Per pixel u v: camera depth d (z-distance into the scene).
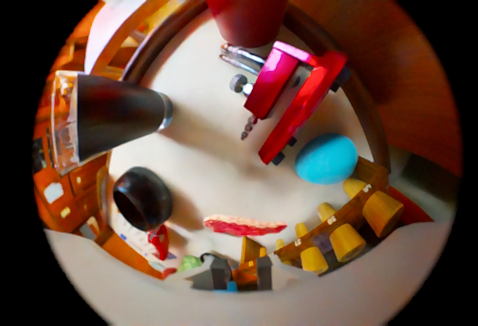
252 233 0.188
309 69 0.079
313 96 0.059
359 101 0.108
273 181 0.167
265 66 0.084
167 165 0.165
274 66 0.081
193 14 0.085
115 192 0.119
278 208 0.182
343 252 0.080
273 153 0.088
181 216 0.197
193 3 0.066
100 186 0.162
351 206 0.100
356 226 0.110
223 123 0.145
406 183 0.235
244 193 0.174
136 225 0.140
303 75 0.122
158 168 0.167
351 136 0.143
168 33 0.090
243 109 0.139
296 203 0.179
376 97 0.092
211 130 0.148
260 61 0.092
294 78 0.090
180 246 0.236
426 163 0.154
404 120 0.064
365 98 0.098
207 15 0.093
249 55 0.094
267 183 0.168
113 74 0.179
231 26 0.073
